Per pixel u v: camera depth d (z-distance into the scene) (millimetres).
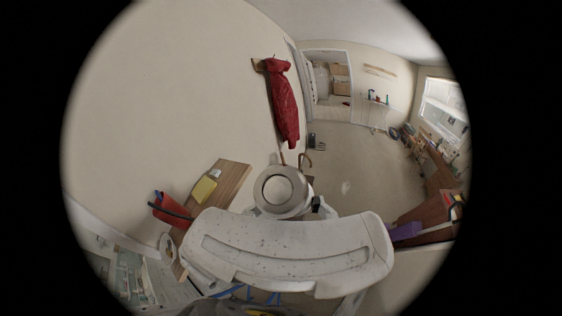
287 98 539
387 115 1042
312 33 609
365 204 771
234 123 380
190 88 190
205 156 291
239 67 321
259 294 321
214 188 239
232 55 262
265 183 72
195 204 213
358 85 1196
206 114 268
